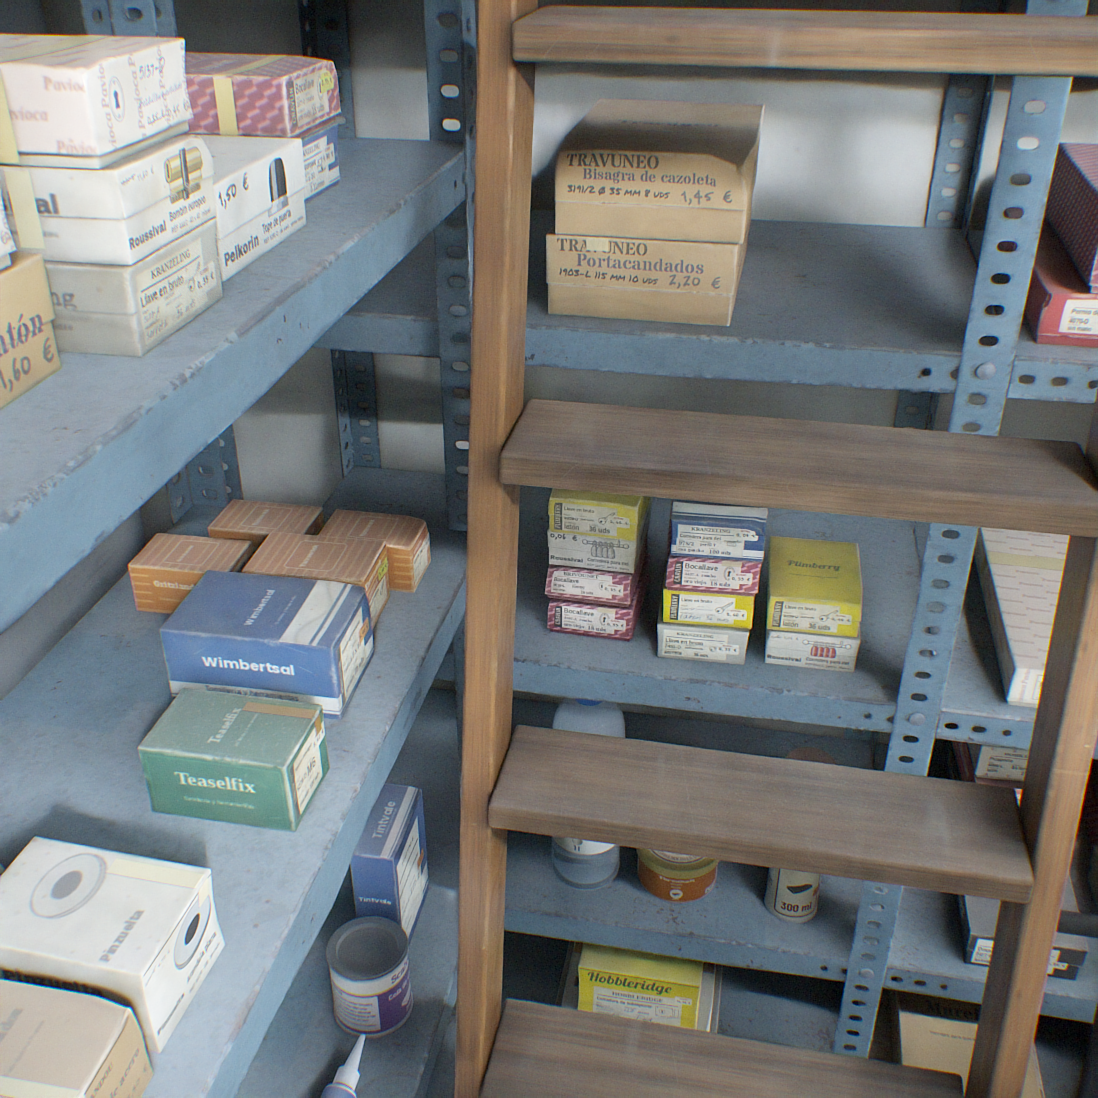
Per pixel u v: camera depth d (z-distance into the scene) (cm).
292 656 83.7
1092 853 138.1
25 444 44.2
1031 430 137.0
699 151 94.8
